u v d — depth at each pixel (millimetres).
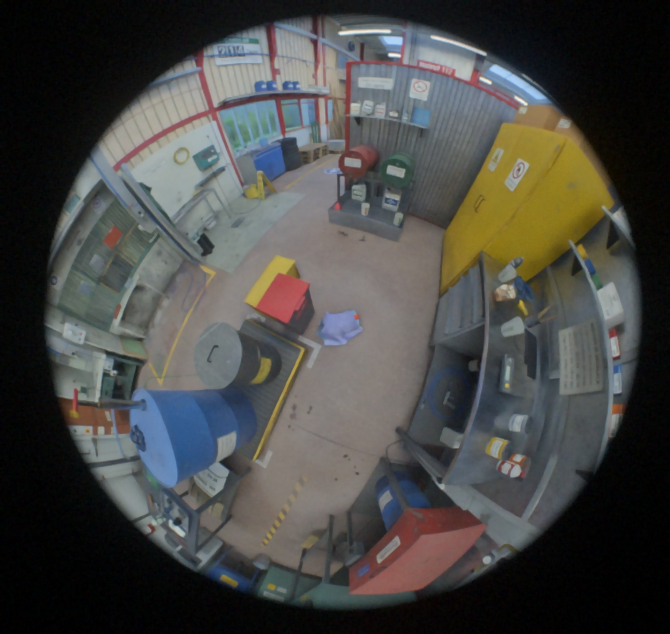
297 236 2059
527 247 614
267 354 1036
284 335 1536
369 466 1050
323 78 1569
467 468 373
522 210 464
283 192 2625
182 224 1828
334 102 2826
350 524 622
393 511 520
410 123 854
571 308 346
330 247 1967
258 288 1391
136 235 916
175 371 1302
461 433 799
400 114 874
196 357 670
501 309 678
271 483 925
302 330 1461
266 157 2297
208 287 1765
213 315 1608
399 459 1066
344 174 1520
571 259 332
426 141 1084
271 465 1020
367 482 969
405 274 1818
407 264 1878
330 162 3375
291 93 1488
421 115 723
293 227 2141
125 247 796
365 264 1863
